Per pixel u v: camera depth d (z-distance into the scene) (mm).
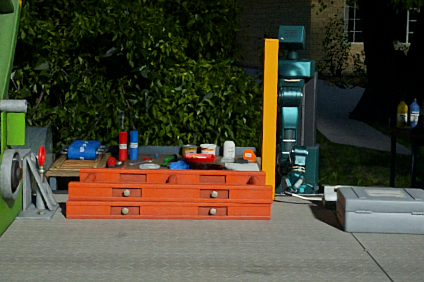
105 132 6659
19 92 6862
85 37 7206
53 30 7019
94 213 2516
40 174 2598
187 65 6918
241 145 6547
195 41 7165
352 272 2009
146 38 6680
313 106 3672
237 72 6957
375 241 2309
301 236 2350
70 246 2199
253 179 2716
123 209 2511
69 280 1905
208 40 7166
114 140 7048
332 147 10043
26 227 2397
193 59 7584
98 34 6878
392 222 2394
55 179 4563
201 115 6629
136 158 4982
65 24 7272
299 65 3512
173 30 6843
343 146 10204
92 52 7205
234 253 2159
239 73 6732
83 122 6659
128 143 6900
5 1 2571
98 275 1947
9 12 2645
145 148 5198
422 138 5494
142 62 6678
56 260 2065
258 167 4766
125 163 4843
